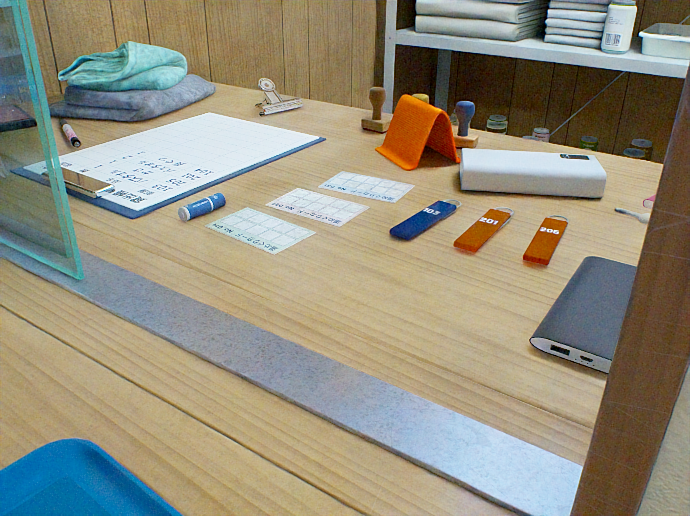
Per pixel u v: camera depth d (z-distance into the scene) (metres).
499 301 0.466
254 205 0.625
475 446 0.329
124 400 0.365
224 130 0.841
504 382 0.383
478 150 0.694
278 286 0.484
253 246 0.544
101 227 0.577
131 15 1.121
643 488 0.192
